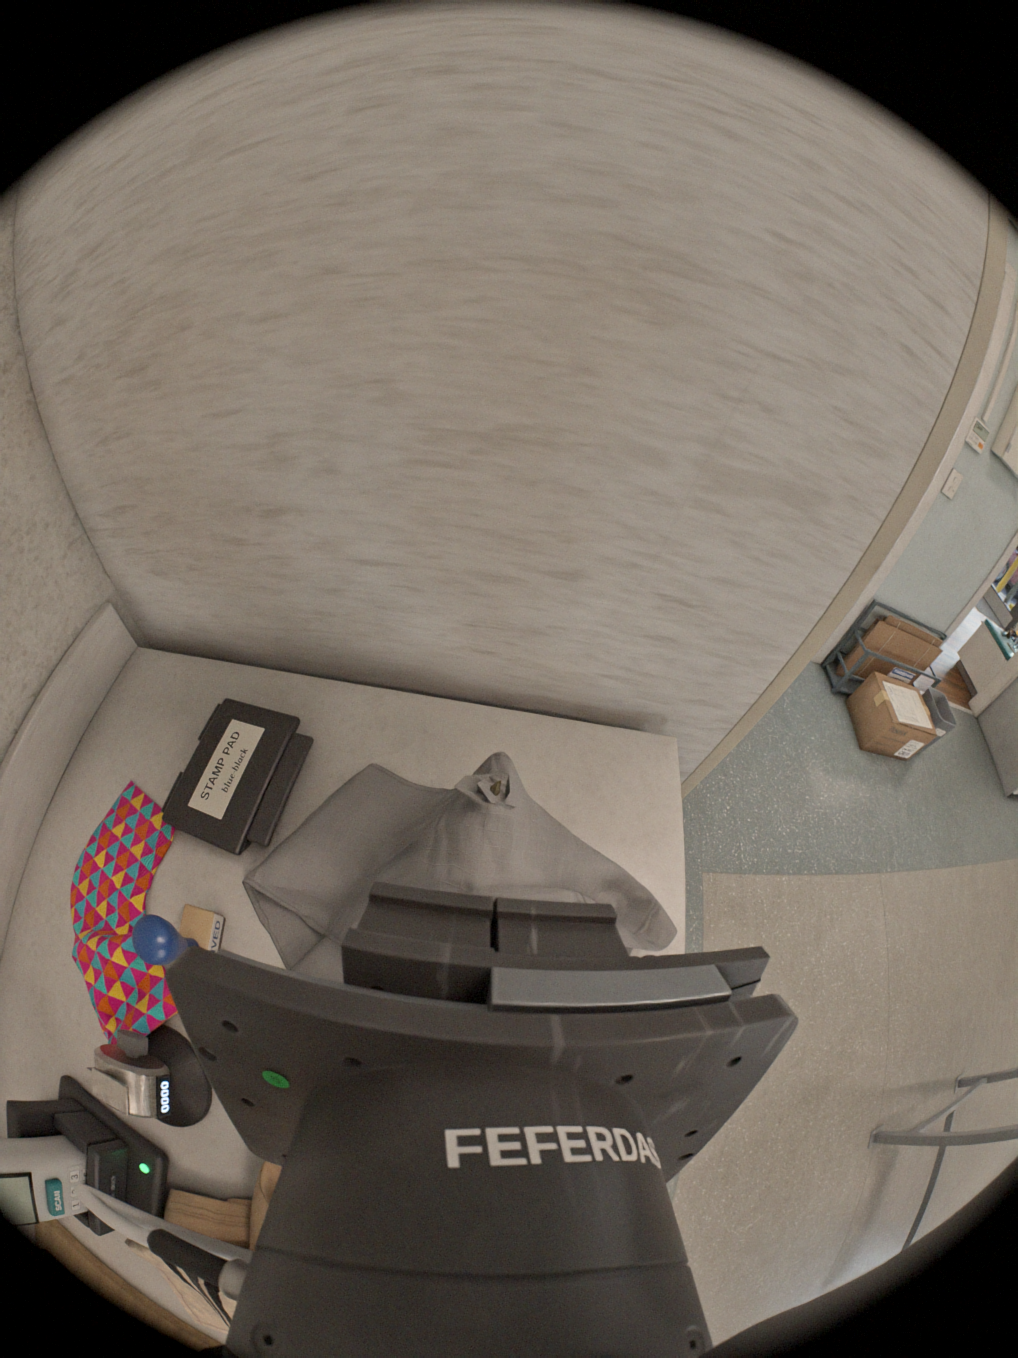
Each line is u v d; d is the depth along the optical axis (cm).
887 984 87.3
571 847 21.1
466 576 25.7
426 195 8.8
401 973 6.1
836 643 161.4
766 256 8.5
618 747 31.2
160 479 20.7
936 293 5.3
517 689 33.8
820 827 123.8
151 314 11.5
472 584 26.1
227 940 20.6
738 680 29.0
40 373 11.6
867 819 126.0
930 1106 49.7
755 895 109.8
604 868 23.0
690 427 16.2
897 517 16.0
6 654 18.2
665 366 14.1
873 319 8.5
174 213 6.7
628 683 31.3
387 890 8.1
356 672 35.0
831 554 19.2
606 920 8.1
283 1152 5.2
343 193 8.3
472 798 19.2
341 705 31.4
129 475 20.2
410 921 7.5
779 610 23.3
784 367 12.4
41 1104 6.3
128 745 27.1
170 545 25.4
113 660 29.8
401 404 17.3
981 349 5.8
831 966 94.4
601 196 8.3
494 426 17.9
